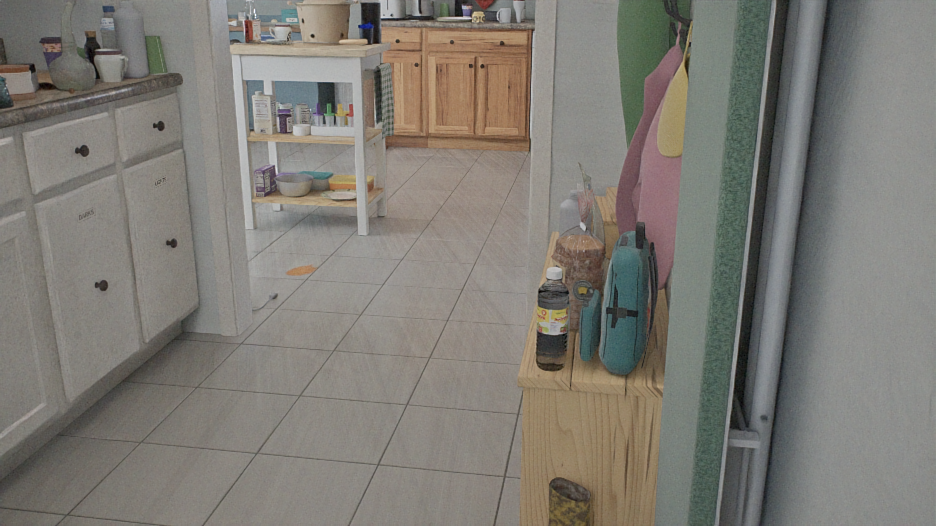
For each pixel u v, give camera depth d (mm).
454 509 2037
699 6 920
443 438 2351
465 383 2670
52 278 2153
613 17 2476
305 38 4051
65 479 2146
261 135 4167
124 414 2466
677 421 930
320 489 2112
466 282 3562
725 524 900
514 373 2740
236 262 2955
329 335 3020
